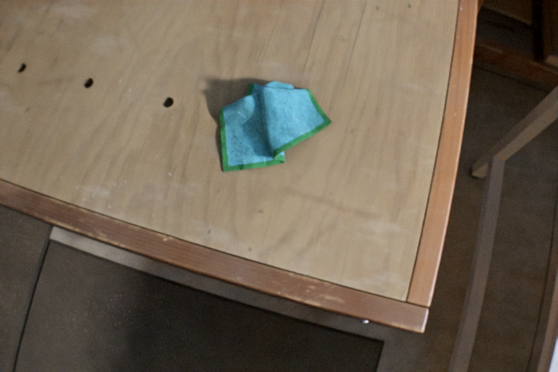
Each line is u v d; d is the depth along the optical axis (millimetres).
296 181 740
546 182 1717
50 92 785
